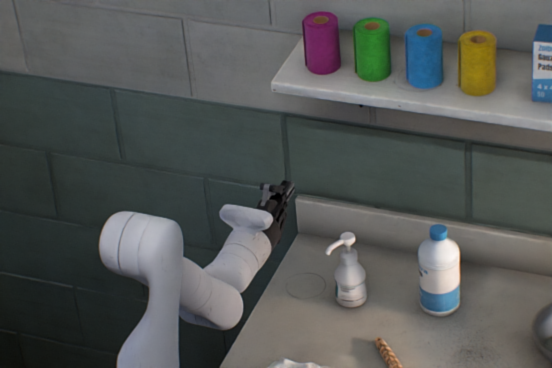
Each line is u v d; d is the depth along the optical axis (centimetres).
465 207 313.4
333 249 326.2
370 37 276.0
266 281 347.0
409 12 290.7
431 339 300.8
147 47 319.8
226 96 319.6
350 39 294.6
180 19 312.4
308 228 329.9
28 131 347.3
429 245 298.7
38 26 327.6
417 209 318.7
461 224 314.8
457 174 309.0
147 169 340.6
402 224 319.4
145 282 226.1
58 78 334.8
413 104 275.4
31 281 377.4
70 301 376.4
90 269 366.9
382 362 296.7
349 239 302.3
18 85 340.0
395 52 289.4
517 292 310.0
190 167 335.2
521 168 302.2
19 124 347.0
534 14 280.8
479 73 272.0
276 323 308.5
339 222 325.6
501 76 279.6
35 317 385.0
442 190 312.8
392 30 294.5
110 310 372.8
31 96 340.5
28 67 336.3
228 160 329.9
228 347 365.4
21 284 379.5
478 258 317.1
